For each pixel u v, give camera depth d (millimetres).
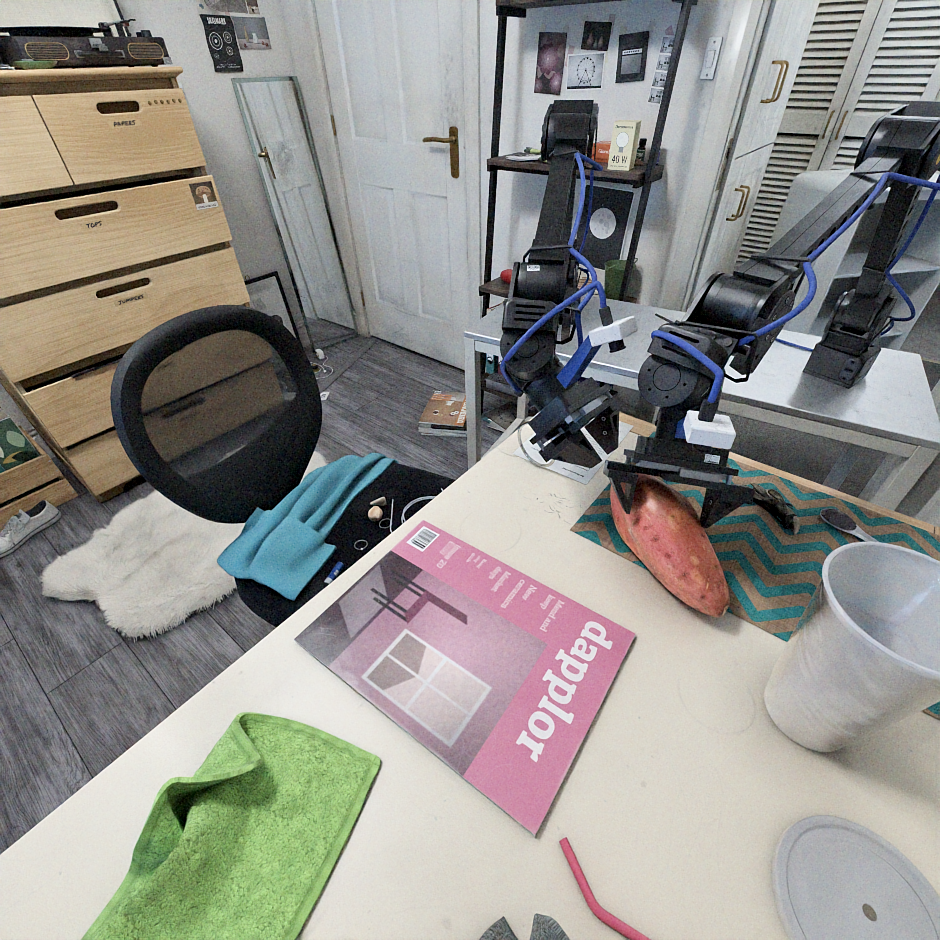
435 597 538
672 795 394
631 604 534
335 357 2619
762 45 1202
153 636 1334
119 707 1193
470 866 361
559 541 606
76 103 1288
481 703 448
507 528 625
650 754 418
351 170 2225
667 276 1595
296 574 870
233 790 387
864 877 352
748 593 540
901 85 2042
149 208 1496
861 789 395
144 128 1421
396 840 374
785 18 1457
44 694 1221
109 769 415
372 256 2452
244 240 2250
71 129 1301
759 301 449
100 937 312
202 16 1801
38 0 1412
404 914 341
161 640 1333
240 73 1973
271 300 2442
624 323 473
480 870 359
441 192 1981
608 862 362
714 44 1219
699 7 1206
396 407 2225
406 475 1099
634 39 1318
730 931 331
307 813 385
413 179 2034
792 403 954
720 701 452
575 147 738
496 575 560
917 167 580
